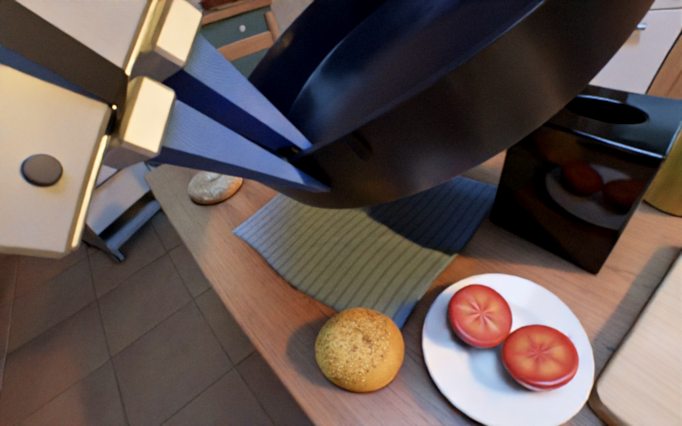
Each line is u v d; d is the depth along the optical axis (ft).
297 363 0.909
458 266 1.076
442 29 0.778
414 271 1.083
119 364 3.641
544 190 0.947
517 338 0.771
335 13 1.191
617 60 3.993
